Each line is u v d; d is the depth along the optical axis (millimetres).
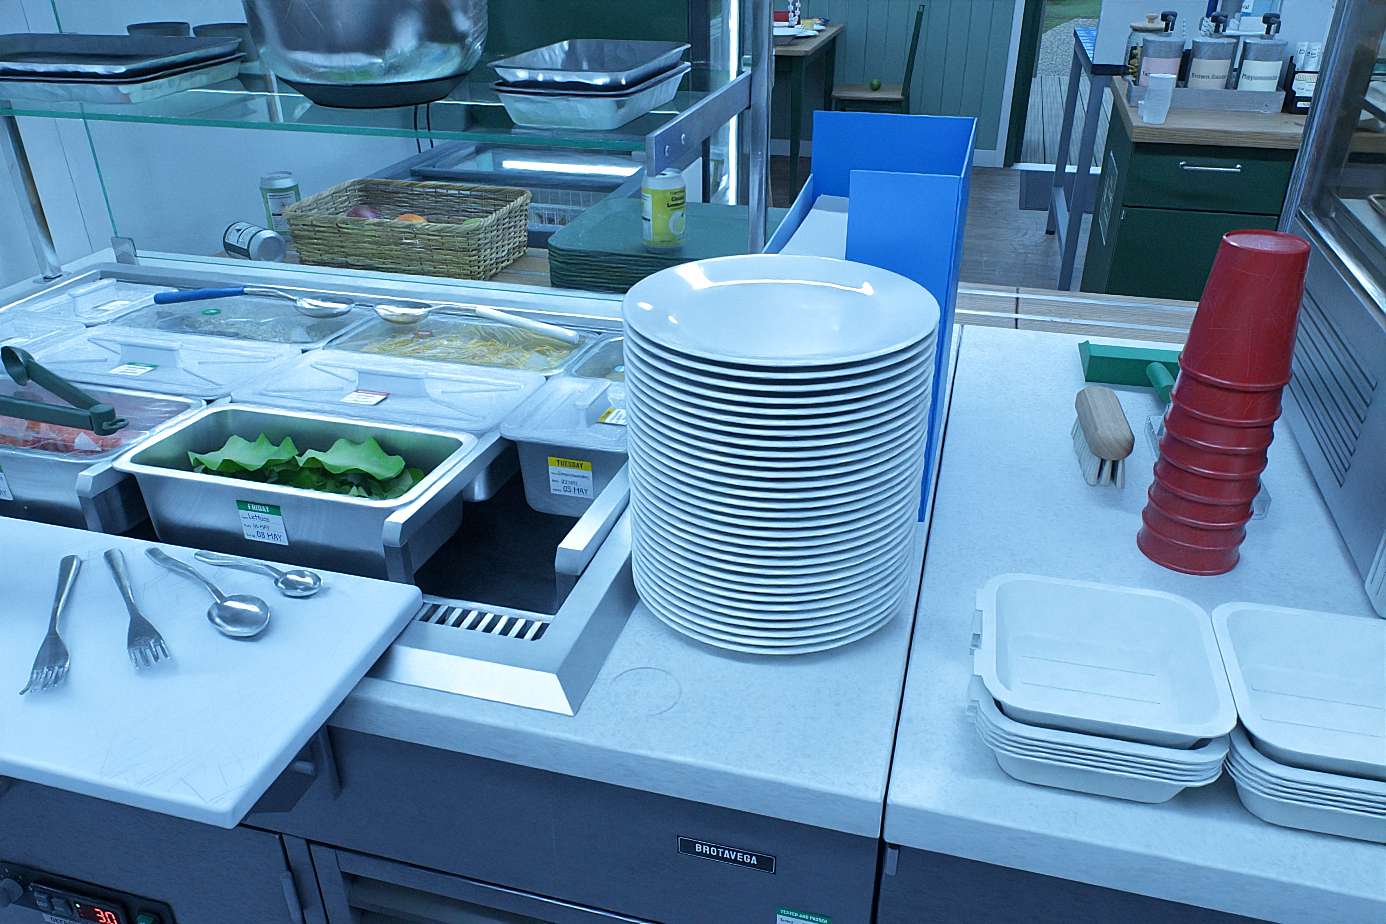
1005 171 6039
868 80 6102
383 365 1204
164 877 1009
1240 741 654
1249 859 648
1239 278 808
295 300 1438
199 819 650
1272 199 2653
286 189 1893
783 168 6132
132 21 1777
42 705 720
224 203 2044
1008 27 5781
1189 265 2779
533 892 868
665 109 1125
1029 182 5793
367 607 817
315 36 934
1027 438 1145
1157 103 2628
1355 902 629
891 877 737
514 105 922
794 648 799
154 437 1079
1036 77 9007
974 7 5780
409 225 1650
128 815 969
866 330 765
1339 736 683
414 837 870
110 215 1783
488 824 837
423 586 1158
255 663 758
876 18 5937
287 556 1027
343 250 1713
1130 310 1602
